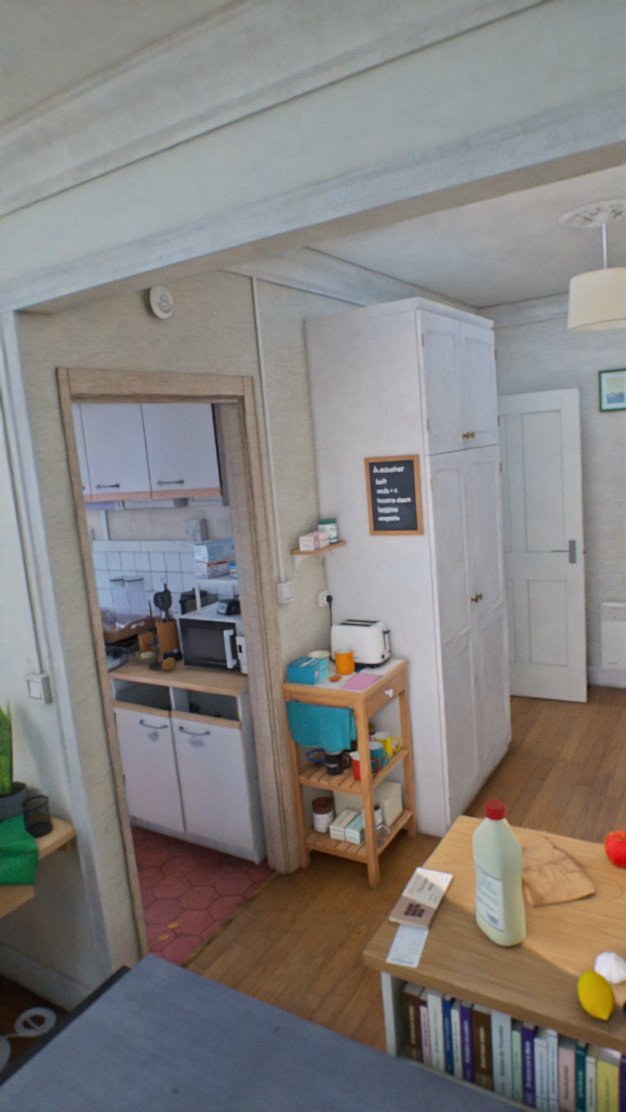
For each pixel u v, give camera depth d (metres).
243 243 1.445
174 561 3.682
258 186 1.416
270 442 2.855
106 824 2.149
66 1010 2.356
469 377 3.316
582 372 4.534
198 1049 1.317
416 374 2.851
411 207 1.305
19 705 2.186
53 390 1.968
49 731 2.128
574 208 2.626
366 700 2.774
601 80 1.070
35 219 1.763
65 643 2.014
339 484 3.132
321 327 3.036
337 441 3.097
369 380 2.964
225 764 3.073
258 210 1.410
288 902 2.833
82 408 3.360
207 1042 1.331
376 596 3.138
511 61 1.130
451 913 1.437
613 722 4.228
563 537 4.442
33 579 2.031
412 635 3.079
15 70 1.374
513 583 4.641
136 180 1.574
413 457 2.907
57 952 2.342
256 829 3.099
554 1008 1.174
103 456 3.345
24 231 1.792
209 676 3.165
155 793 3.341
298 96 1.329
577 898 1.445
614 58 1.055
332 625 3.098
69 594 2.024
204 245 1.496
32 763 2.208
